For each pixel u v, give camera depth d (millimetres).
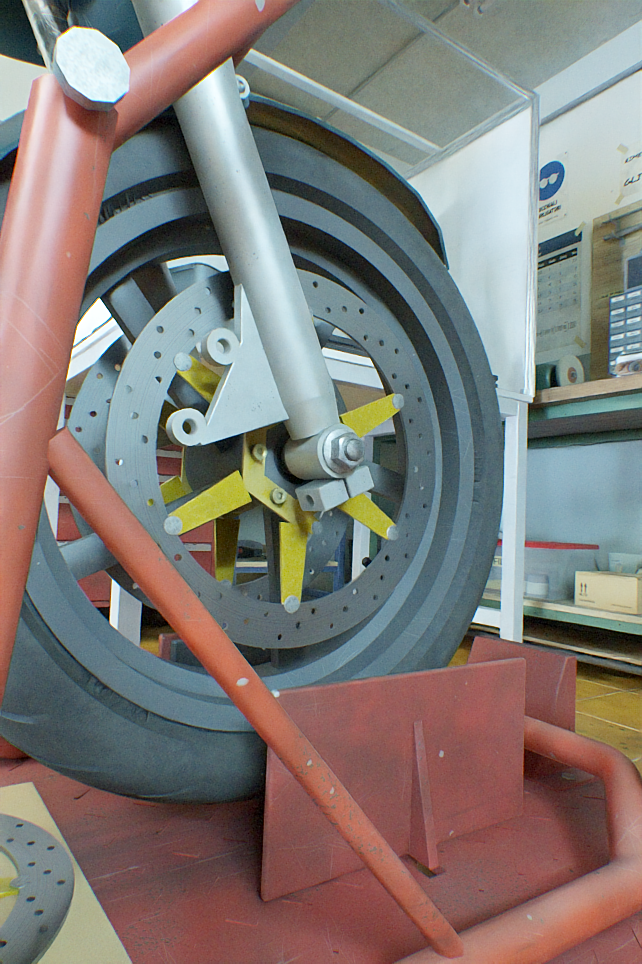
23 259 211
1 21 667
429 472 622
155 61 271
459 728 560
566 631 2318
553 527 2693
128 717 463
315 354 478
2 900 438
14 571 216
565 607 1888
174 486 610
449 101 3053
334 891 472
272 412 479
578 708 1700
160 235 518
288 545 530
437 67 2829
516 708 602
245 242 455
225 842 536
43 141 212
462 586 656
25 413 212
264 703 278
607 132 2610
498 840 559
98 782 466
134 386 461
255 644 511
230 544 642
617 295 2324
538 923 398
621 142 2554
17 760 690
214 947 405
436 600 644
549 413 1987
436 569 653
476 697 572
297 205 562
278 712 284
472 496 676
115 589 1213
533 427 2424
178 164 492
